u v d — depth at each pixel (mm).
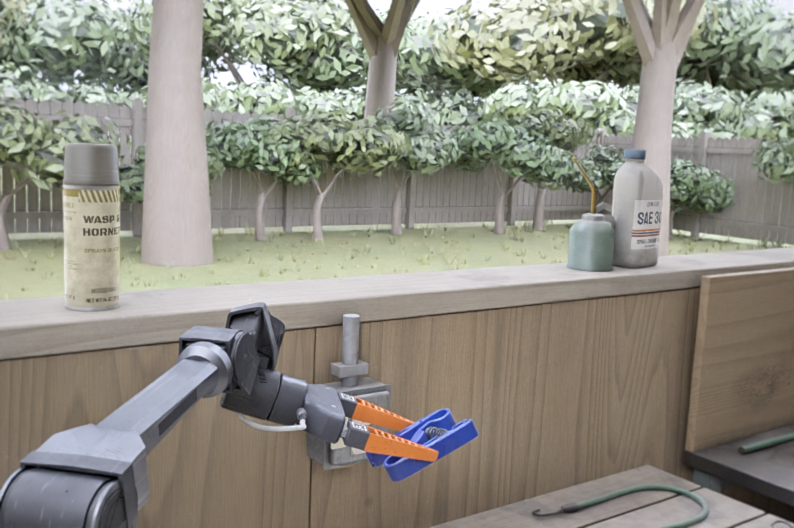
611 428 1562
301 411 912
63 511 597
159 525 1063
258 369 930
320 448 1139
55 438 664
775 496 1515
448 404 1319
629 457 1606
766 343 1751
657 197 1618
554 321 1432
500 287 1341
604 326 1509
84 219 998
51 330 949
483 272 1469
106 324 984
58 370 963
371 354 1218
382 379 1236
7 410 937
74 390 977
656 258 1648
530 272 1493
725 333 1658
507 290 1351
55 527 596
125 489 623
